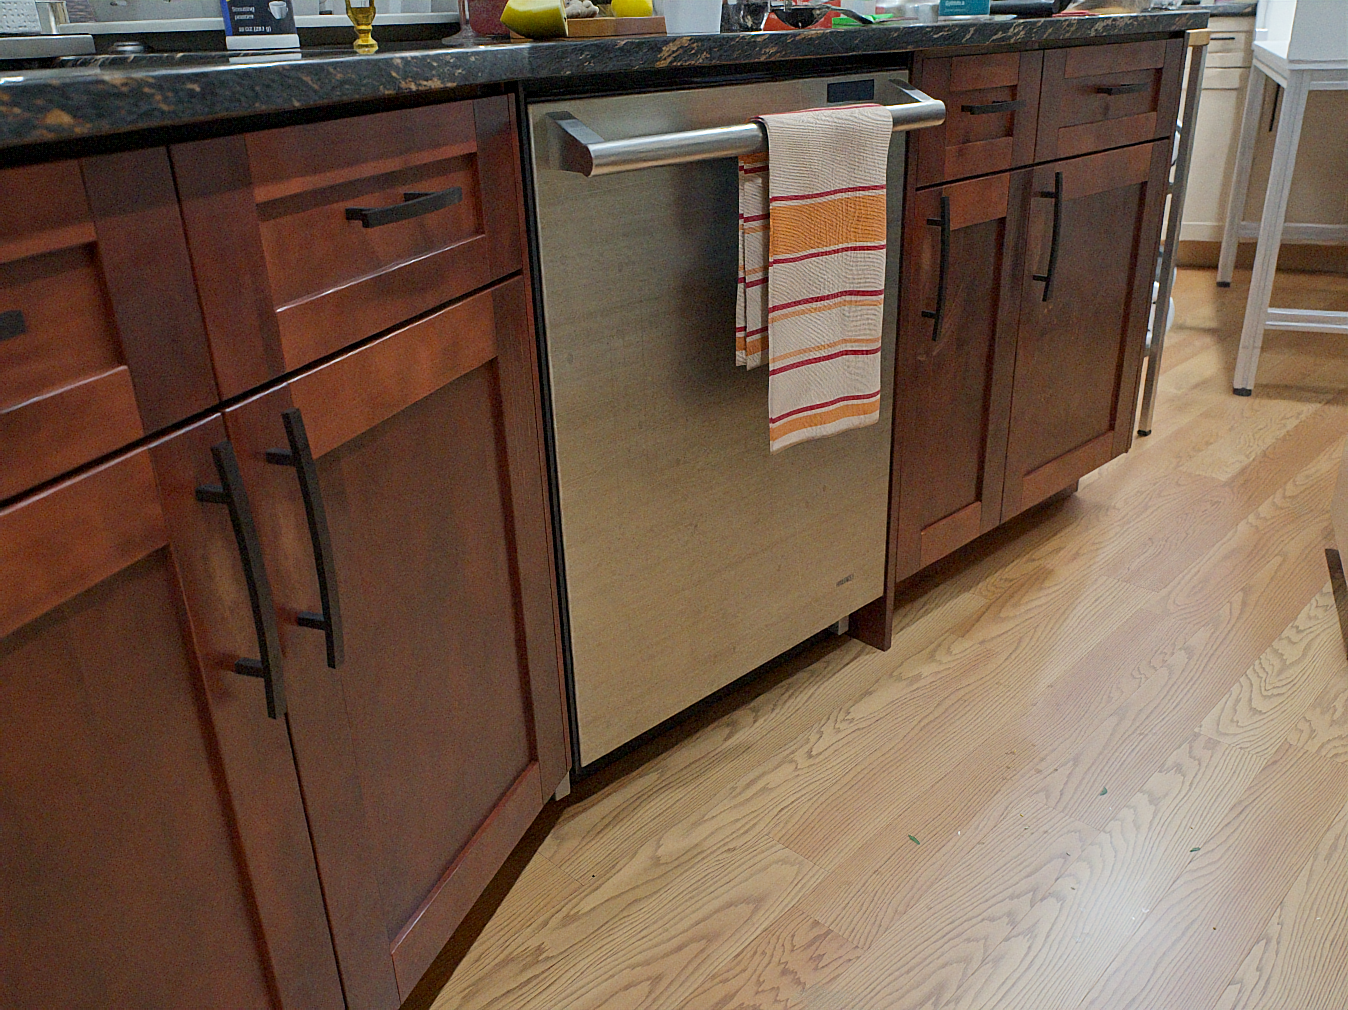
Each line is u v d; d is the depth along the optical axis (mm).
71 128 557
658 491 1292
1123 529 2134
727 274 1273
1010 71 1556
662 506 1304
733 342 1312
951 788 1442
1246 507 2210
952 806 1410
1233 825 1361
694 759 1515
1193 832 1352
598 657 1298
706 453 1332
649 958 1197
